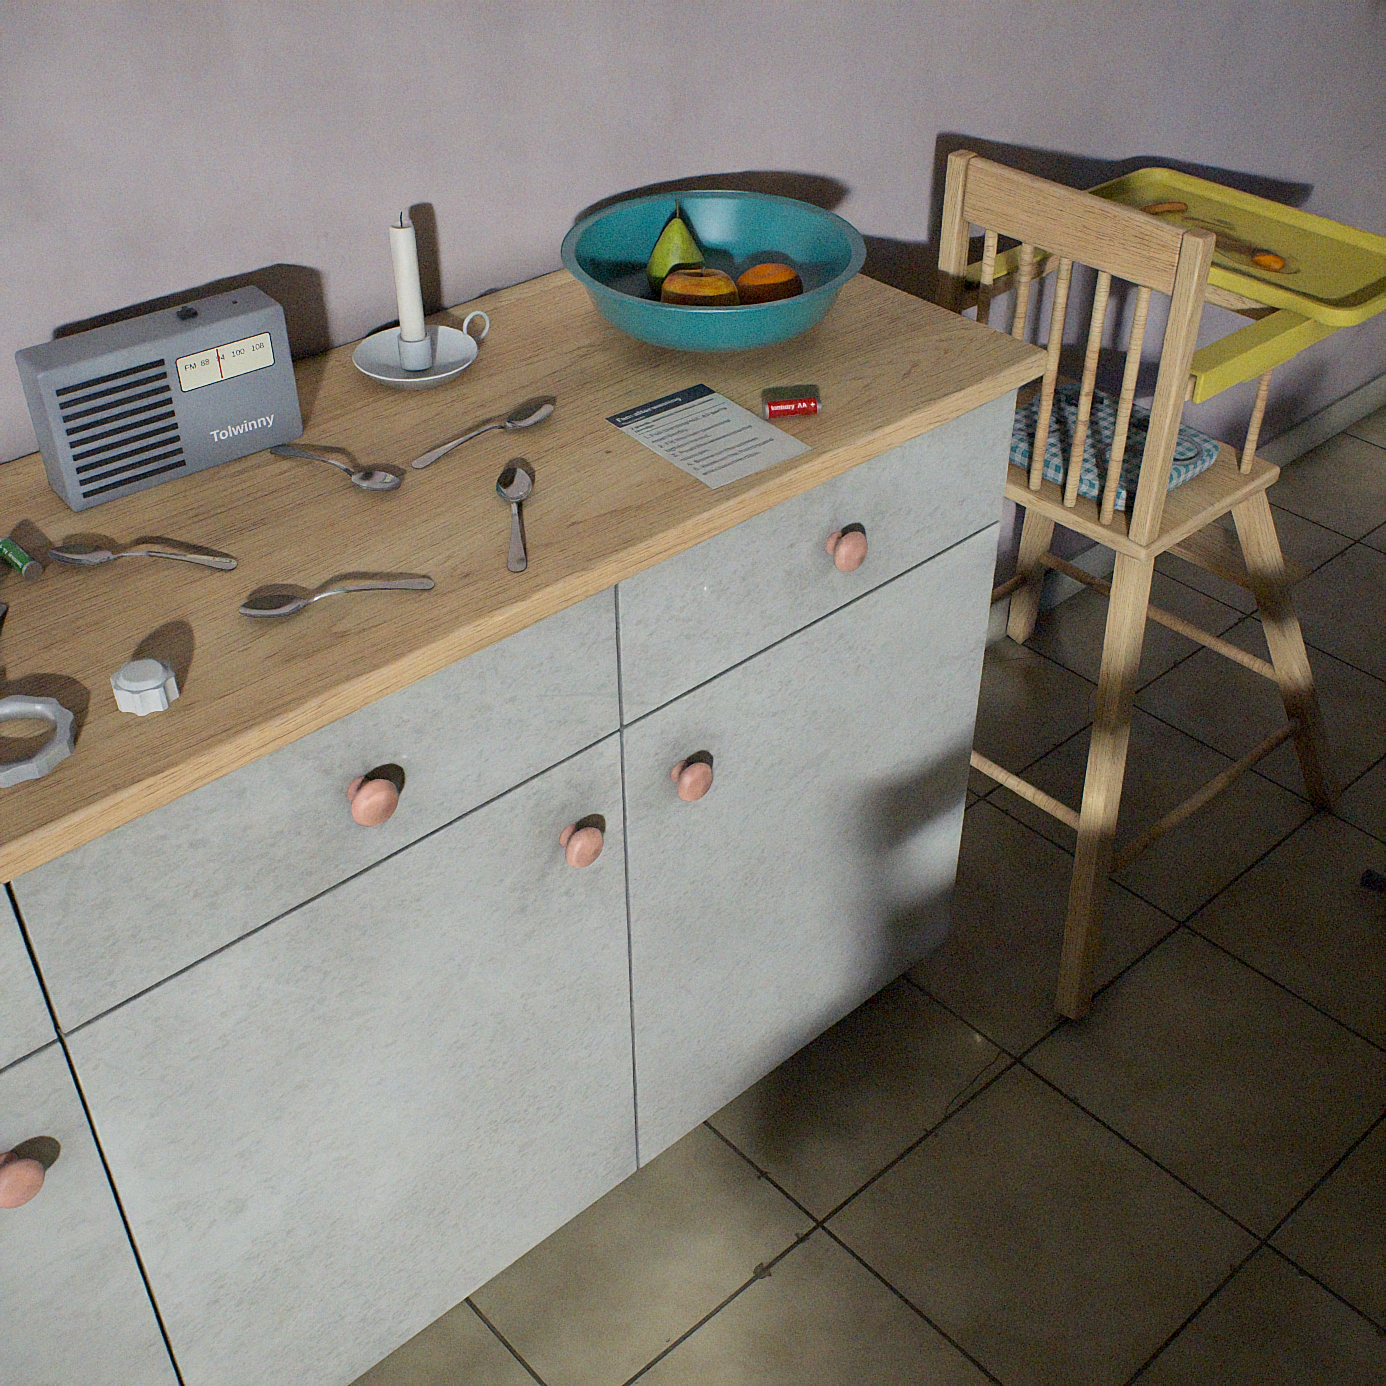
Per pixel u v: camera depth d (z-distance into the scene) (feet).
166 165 4.412
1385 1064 6.370
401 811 4.060
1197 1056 6.402
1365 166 9.073
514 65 5.017
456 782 4.149
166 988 3.794
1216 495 6.235
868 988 6.246
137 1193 4.036
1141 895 7.102
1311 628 8.670
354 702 3.707
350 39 4.610
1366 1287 5.609
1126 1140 6.090
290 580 4.007
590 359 4.950
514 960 4.650
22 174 4.166
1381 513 9.581
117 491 4.295
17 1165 3.626
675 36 5.389
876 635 5.167
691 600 4.460
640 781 4.673
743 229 5.346
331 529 4.192
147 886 3.618
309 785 3.811
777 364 4.922
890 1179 5.956
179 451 4.346
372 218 4.920
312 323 4.944
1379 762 7.804
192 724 3.565
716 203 5.334
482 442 4.548
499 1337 5.466
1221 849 7.330
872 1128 6.134
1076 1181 5.948
